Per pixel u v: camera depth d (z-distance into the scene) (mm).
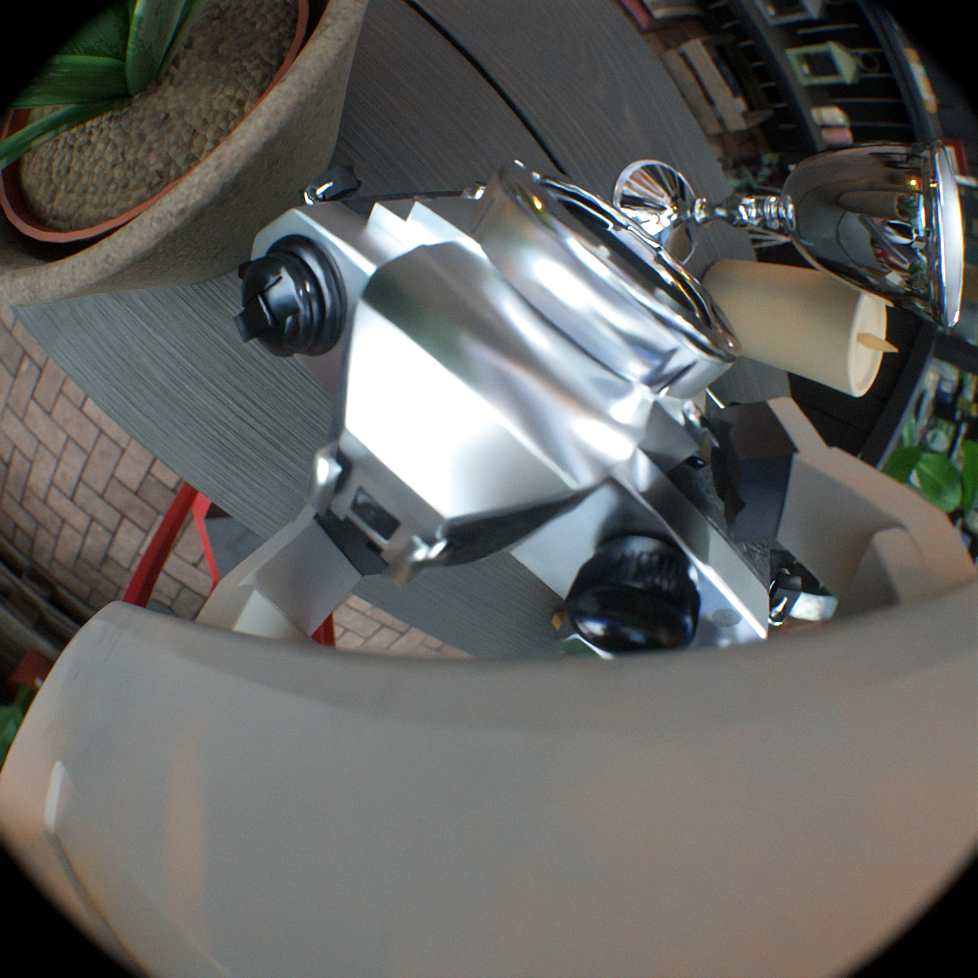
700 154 189
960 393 2077
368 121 130
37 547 798
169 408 154
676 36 795
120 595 1026
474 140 151
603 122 163
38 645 667
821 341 161
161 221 51
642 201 185
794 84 567
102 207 54
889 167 55
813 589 299
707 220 168
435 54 120
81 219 52
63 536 848
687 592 53
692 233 205
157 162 56
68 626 820
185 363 149
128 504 938
